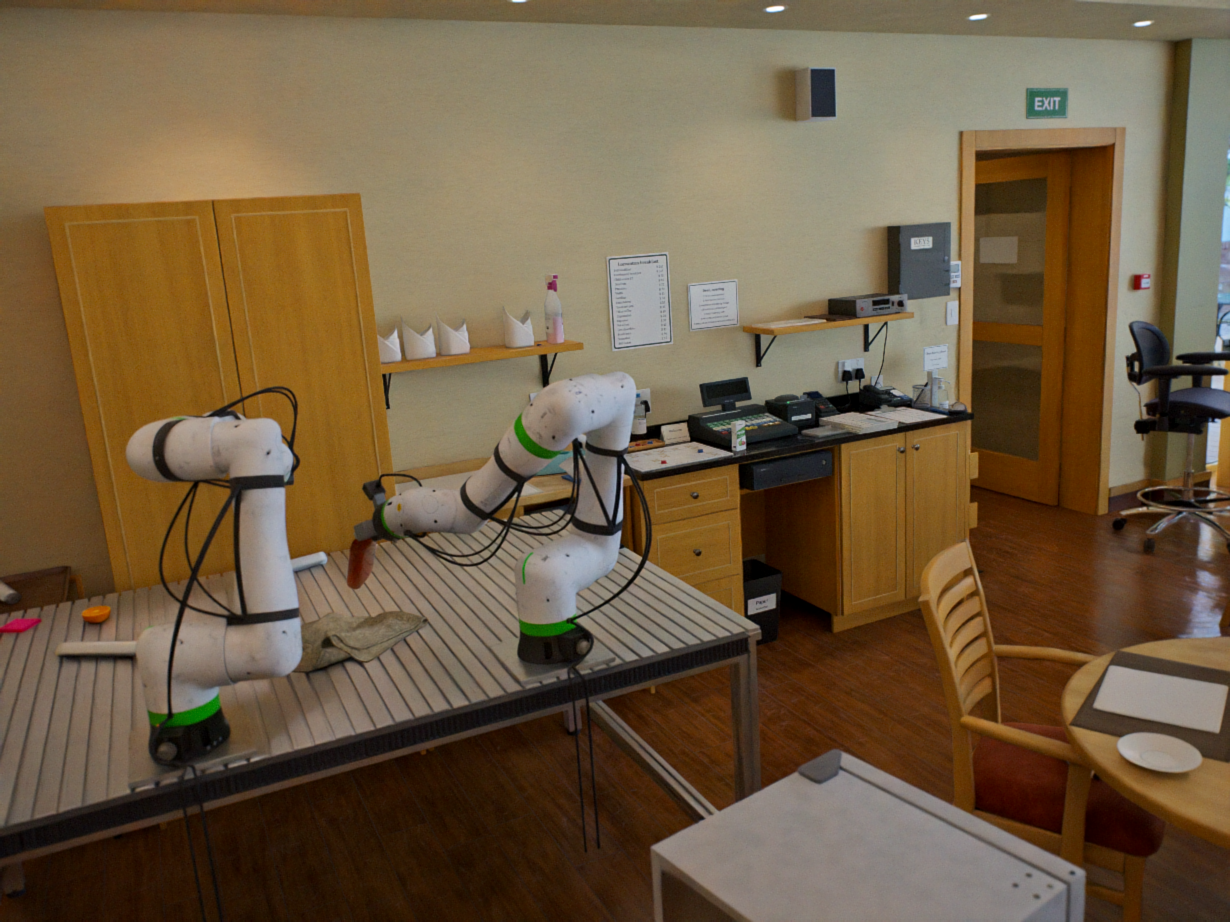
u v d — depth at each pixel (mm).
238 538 1939
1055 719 3603
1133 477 5986
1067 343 5869
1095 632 4301
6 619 2846
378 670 2332
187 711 1949
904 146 4799
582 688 2220
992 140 5017
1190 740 2067
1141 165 5548
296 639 1988
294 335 3177
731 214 4441
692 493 3920
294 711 2153
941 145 4898
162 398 3038
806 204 4608
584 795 3318
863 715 3723
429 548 2294
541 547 2299
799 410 4409
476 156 3889
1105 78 5311
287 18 3507
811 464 4141
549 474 3920
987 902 1430
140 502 3062
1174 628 4288
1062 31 4923
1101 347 5667
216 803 1954
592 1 3605
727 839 1615
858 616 4524
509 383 4113
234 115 3486
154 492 3074
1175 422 5217
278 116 3549
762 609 4349
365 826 3225
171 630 1949
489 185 3932
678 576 3963
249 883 2972
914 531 4488
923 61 4762
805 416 4427
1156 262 5743
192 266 3011
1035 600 4688
